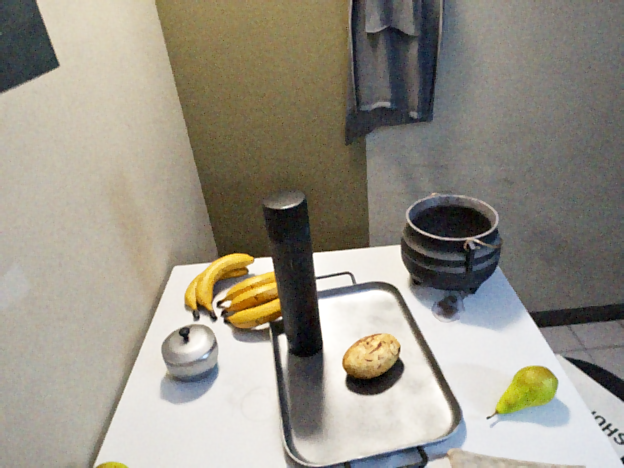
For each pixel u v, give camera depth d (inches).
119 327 30.60
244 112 50.07
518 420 24.85
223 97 49.12
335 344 30.93
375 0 42.27
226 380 29.26
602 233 60.22
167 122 44.54
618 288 65.52
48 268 23.42
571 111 51.10
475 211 34.61
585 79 49.20
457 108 50.55
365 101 48.56
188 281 39.00
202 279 35.65
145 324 34.88
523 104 50.51
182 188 47.40
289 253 25.64
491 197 56.76
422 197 56.47
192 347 28.28
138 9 39.43
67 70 26.99
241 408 27.29
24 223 21.85
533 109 50.85
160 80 43.59
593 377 40.10
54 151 24.93
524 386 24.62
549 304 66.74
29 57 23.30
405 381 27.72
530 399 24.47
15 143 21.71
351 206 56.85
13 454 19.55
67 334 24.53
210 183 54.56
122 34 35.55
